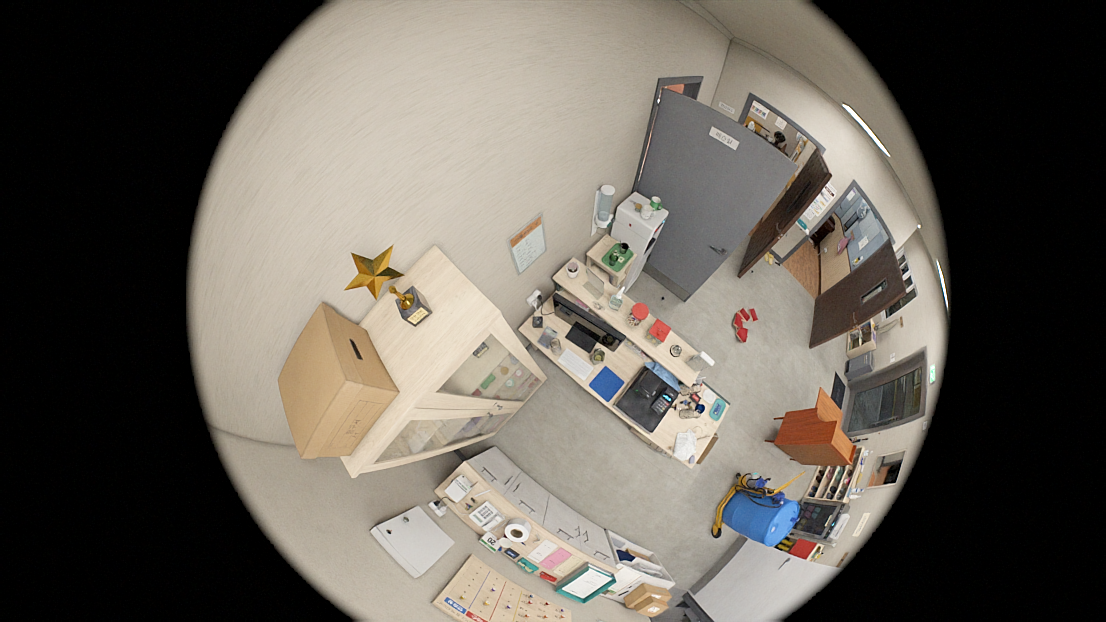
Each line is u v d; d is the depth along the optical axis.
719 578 0.896
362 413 0.419
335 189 0.335
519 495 1.348
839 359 2.207
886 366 1.053
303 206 0.273
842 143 0.946
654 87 1.058
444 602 0.278
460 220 0.774
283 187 0.194
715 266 1.964
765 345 2.419
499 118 0.598
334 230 0.391
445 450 1.052
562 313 1.562
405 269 0.690
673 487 1.798
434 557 0.519
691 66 1.127
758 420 2.022
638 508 1.721
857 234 1.813
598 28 0.499
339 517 0.336
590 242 1.971
